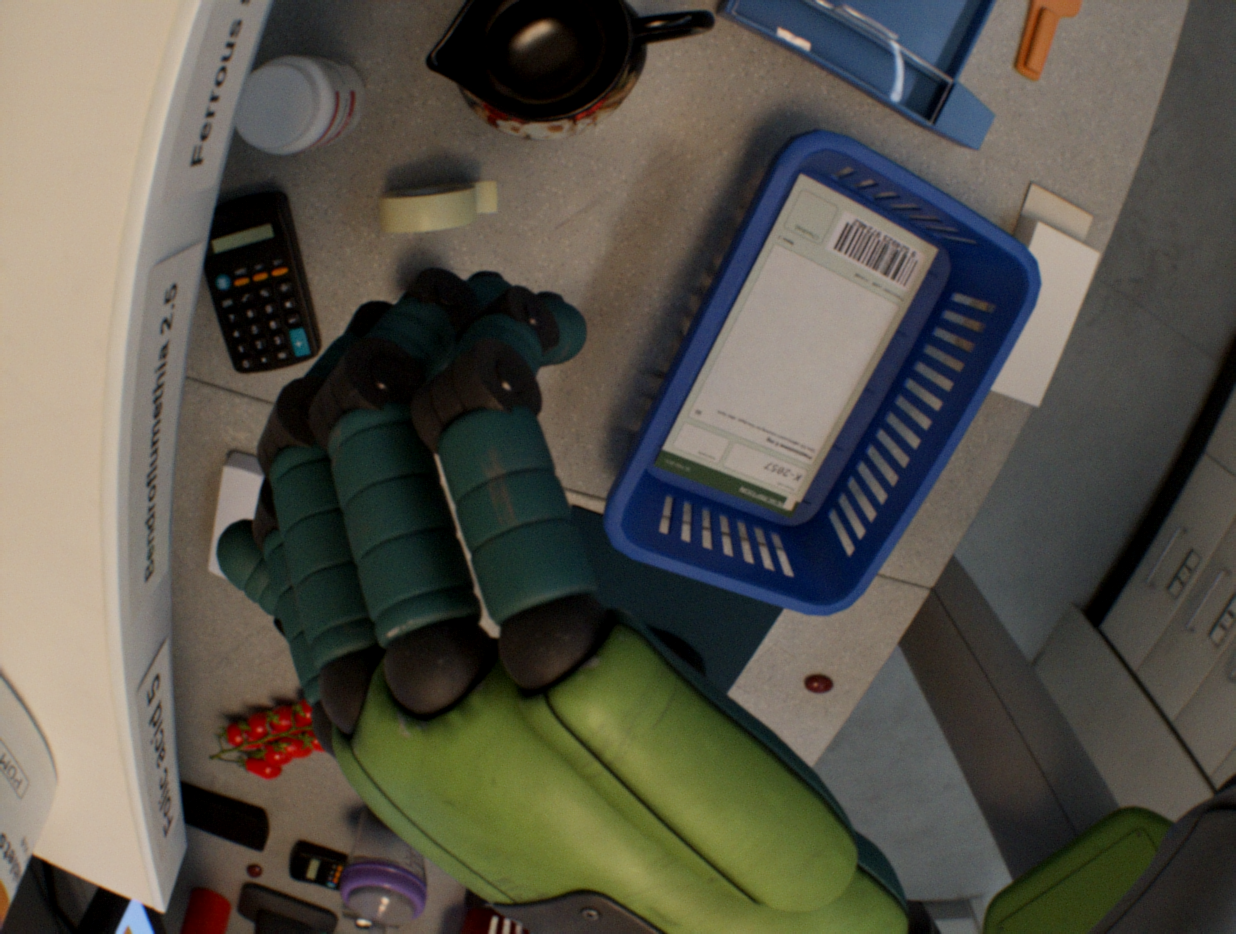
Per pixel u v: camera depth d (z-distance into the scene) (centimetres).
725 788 9.9
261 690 59.9
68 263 8.2
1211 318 149.0
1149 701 147.7
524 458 10.5
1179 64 120.7
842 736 196.7
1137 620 160.6
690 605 58.0
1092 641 171.6
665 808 9.9
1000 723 83.4
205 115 8.6
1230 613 131.9
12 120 7.2
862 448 52.3
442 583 10.9
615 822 10.3
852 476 52.5
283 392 13.2
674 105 42.4
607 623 10.2
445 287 14.3
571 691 9.4
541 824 10.3
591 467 52.7
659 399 42.9
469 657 10.6
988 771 80.8
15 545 10.1
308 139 34.9
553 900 10.8
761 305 48.0
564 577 10.0
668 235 46.0
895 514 47.8
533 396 11.4
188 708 60.7
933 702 97.0
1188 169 132.1
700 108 42.6
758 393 50.7
